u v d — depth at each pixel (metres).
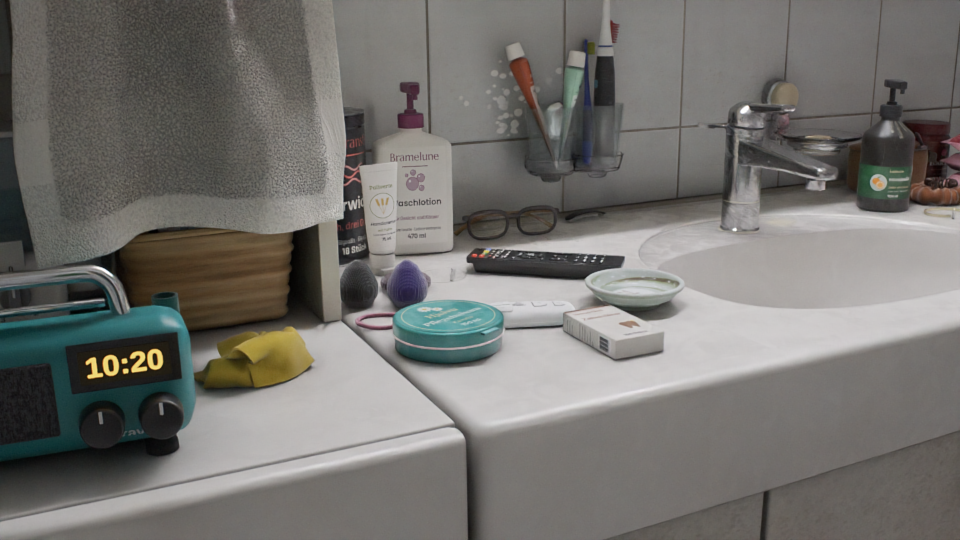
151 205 0.731
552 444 0.681
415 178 1.094
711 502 0.769
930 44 1.575
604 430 0.699
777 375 0.769
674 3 1.324
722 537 0.807
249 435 0.644
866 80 1.526
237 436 0.643
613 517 0.724
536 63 1.249
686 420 0.734
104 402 0.581
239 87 0.707
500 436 0.659
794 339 0.820
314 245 0.871
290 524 0.596
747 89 1.419
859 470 0.870
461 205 1.248
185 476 0.587
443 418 0.669
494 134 1.245
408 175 1.092
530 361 0.776
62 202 0.665
